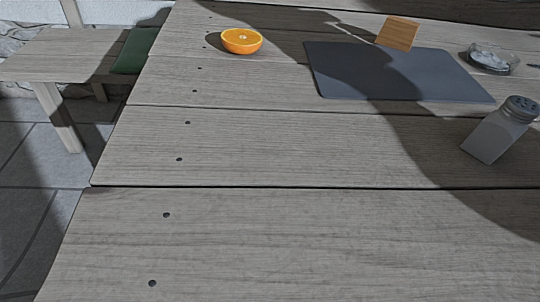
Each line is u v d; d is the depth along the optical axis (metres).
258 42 0.522
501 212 0.335
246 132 0.393
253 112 0.425
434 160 0.388
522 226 0.323
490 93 0.531
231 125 0.400
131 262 0.257
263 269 0.265
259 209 0.308
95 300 0.231
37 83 0.962
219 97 0.444
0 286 0.859
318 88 0.484
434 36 0.699
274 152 0.371
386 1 1.155
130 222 0.285
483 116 0.476
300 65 0.537
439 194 0.347
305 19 0.694
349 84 0.498
